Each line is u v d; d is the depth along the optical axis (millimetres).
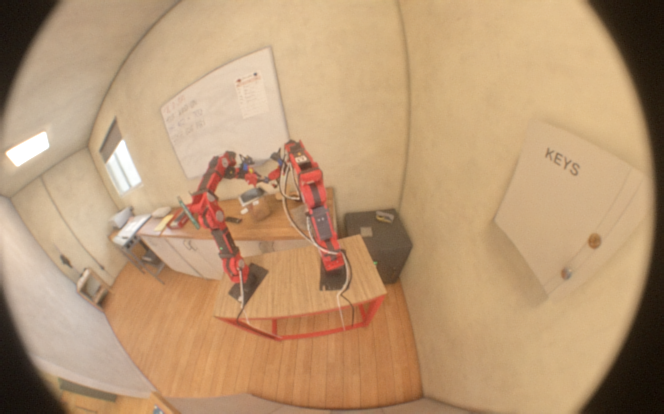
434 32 317
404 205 1179
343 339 946
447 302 547
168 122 843
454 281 526
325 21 525
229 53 616
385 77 722
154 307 1042
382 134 944
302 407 476
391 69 685
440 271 659
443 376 341
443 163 610
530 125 115
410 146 936
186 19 343
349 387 601
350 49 636
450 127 499
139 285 1273
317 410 416
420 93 645
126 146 902
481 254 380
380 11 445
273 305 532
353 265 653
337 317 1118
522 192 175
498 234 305
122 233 1125
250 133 961
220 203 1282
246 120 905
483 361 181
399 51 603
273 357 839
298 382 661
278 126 936
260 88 781
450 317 491
